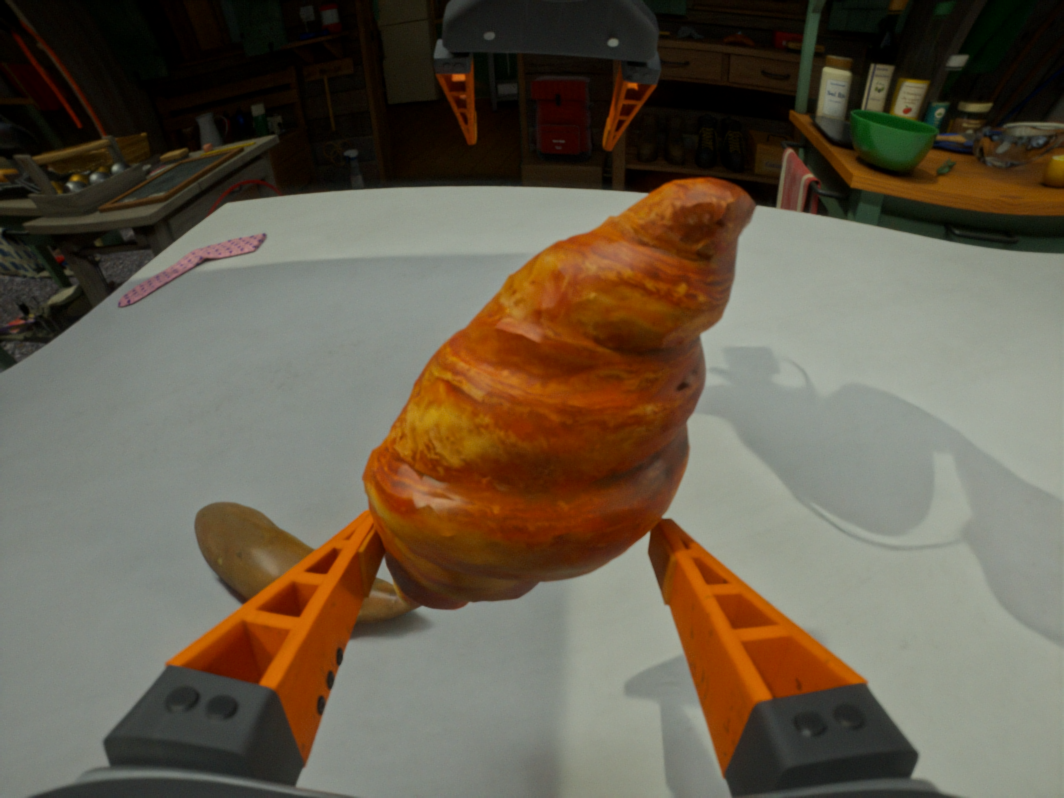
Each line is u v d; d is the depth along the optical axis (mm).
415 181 3051
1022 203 674
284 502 393
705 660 83
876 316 544
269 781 53
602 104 2523
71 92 4671
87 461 431
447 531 87
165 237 1097
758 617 85
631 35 227
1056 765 224
